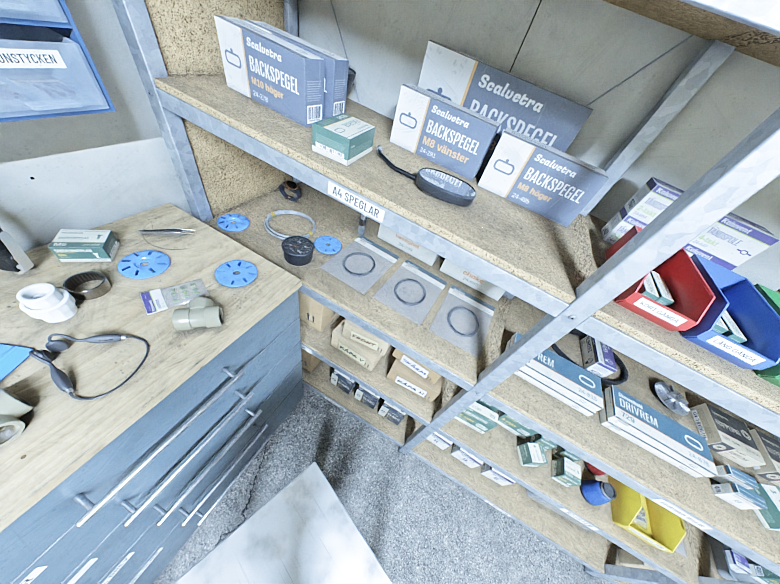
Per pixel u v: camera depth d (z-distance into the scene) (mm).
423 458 1242
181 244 662
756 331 447
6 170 487
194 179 724
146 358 479
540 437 974
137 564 683
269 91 580
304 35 788
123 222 658
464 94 627
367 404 1300
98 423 405
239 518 1025
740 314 484
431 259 955
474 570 1113
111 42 521
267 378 821
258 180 932
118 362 463
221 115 530
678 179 628
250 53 549
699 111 553
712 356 437
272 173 972
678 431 709
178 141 646
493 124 577
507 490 1235
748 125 536
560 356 772
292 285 672
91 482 424
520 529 1252
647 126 561
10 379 410
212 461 694
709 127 560
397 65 733
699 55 490
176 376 473
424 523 1169
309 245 795
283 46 520
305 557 398
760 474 750
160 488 535
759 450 772
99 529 494
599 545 1191
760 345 431
